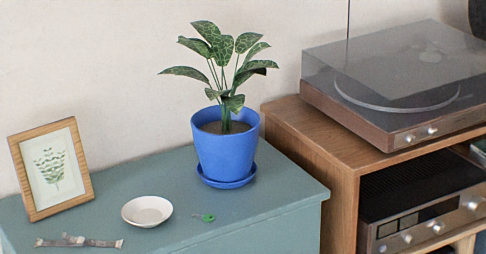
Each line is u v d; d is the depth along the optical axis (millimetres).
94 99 1827
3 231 1668
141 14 1800
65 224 1686
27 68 1714
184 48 1893
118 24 1781
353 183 1786
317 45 2096
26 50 1697
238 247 1708
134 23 1800
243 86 2028
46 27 1698
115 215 1713
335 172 1839
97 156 1892
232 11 1919
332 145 1846
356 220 1842
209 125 1825
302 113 1993
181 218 1699
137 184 1822
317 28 2073
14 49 1682
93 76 1802
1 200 1772
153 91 1898
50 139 1695
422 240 2025
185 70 1719
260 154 1935
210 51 1757
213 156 1751
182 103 1954
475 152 2232
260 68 1658
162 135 1962
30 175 1677
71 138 1723
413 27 2246
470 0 2140
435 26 2289
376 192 2026
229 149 1735
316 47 2097
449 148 2215
